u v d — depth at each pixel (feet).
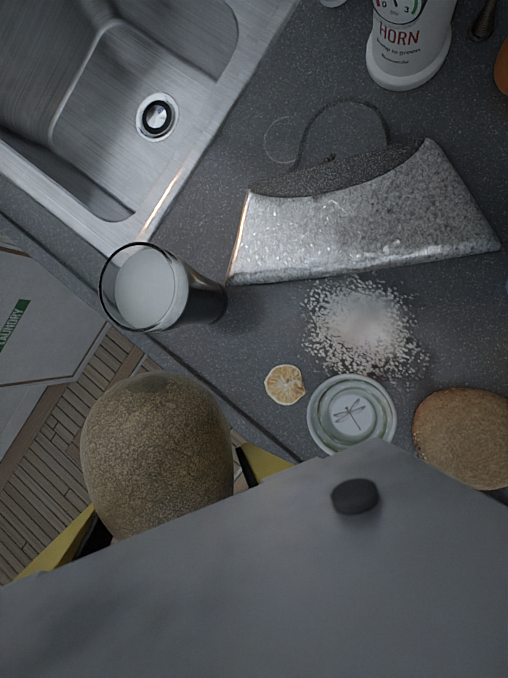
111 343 5.159
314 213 1.365
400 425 1.381
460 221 1.236
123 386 0.333
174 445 0.281
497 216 1.288
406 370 1.372
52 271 1.687
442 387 1.343
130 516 0.278
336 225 1.339
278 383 1.480
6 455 5.655
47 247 1.750
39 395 5.427
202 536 0.170
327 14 1.413
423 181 1.274
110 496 0.278
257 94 1.486
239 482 4.744
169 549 0.168
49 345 4.361
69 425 5.362
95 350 5.214
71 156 2.438
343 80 1.403
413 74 1.294
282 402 1.474
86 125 2.405
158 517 0.278
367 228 1.311
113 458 0.275
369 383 1.341
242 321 1.522
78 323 4.541
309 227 1.365
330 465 0.200
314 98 1.431
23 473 5.585
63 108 2.444
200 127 1.540
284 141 1.463
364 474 0.179
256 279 1.428
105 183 2.380
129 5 2.092
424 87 1.336
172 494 0.277
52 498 5.465
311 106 1.435
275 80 1.467
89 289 1.643
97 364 5.222
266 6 1.461
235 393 1.536
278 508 0.174
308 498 0.174
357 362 1.415
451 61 1.313
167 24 1.980
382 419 1.360
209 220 1.548
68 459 5.380
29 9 2.056
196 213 1.561
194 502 0.288
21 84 2.217
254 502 0.186
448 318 1.333
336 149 1.415
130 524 0.282
